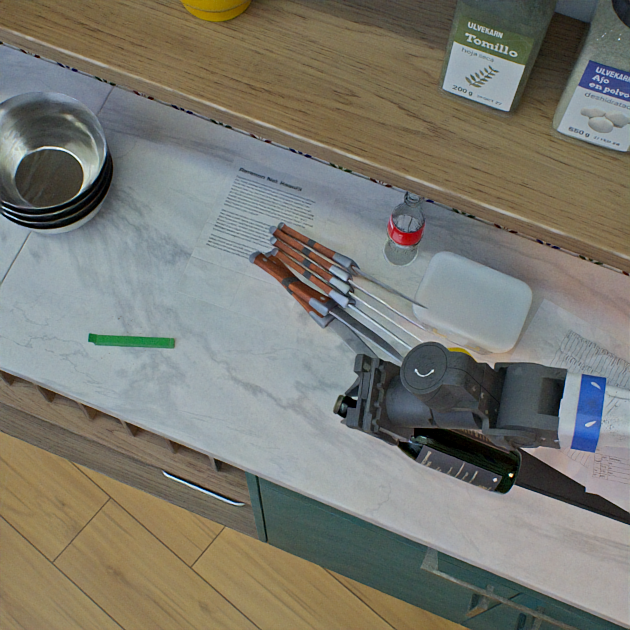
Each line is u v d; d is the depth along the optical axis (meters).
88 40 0.999
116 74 0.993
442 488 1.303
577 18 1.027
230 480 1.714
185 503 2.066
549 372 0.969
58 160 1.397
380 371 1.059
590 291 1.414
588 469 1.314
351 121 0.971
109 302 1.388
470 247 1.435
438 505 1.294
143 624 2.087
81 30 1.003
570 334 1.387
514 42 0.867
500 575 1.285
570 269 1.427
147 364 1.356
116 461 2.095
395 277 1.414
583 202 0.944
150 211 1.443
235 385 1.348
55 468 2.205
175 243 1.425
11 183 1.373
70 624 2.083
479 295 1.322
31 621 2.083
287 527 1.762
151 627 2.085
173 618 2.093
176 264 1.413
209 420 1.329
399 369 1.082
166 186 1.459
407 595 1.928
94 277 1.402
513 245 1.438
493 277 1.330
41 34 1.000
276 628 2.091
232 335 1.375
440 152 0.961
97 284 1.398
